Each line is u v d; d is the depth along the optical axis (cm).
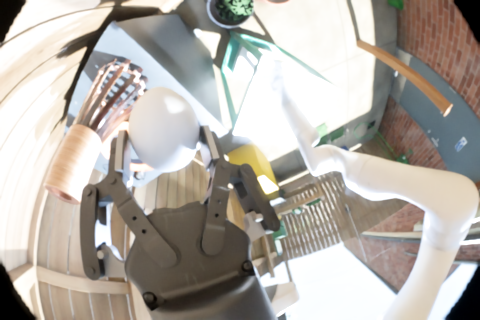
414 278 5.3
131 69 24.8
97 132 16.1
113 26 15.8
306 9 80.8
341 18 83.9
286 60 121.2
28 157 13.4
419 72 81.2
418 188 10.8
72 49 14.7
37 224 17.9
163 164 10.6
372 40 97.9
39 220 20.4
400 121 166.3
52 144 31.7
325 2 73.2
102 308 25.4
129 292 42.9
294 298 8.5
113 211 65.5
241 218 200.8
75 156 11.6
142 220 6.5
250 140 205.3
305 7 79.4
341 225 237.0
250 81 52.8
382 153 244.0
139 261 5.6
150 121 8.7
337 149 40.5
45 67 8.7
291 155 258.4
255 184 11.4
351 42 104.0
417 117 119.5
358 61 122.7
